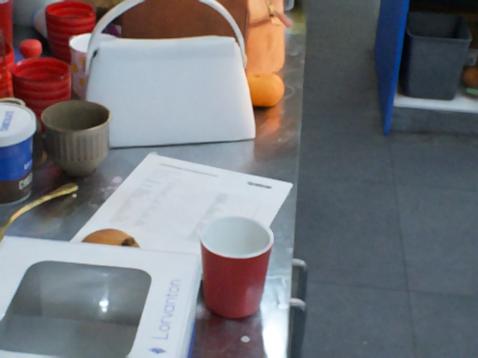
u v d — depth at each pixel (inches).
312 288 98.39
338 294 97.69
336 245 105.88
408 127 132.58
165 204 45.95
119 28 65.90
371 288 98.92
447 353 90.16
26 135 43.58
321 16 173.92
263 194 47.28
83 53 54.42
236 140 52.34
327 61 154.48
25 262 34.35
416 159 125.34
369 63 154.63
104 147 47.17
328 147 127.15
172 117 50.96
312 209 112.56
